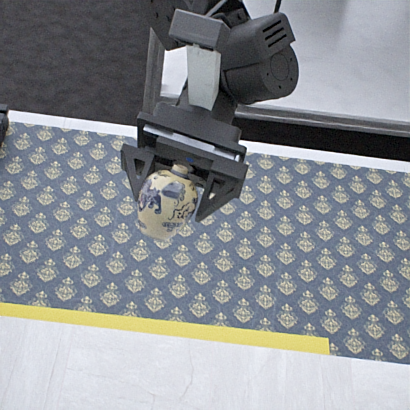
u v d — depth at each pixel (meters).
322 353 1.106
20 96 2.848
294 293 1.177
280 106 2.556
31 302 1.109
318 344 1.116
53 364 1.039
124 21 3.272
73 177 1.295
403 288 1.209
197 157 0.815
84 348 1.062
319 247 1.249
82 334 1.077
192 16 0.724
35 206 1.240
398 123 2.586
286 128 2.899
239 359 1.078
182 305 1.137
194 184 0.871
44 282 1.137
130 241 1.211
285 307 1.156
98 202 1.262
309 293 1.180
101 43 3.141
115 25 3.243
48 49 3.071
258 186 1.333
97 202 1.262
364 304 1.178
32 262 1.160
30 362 1.037
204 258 1.205
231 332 1.113
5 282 1.128
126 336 1.083
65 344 1.062
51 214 1.232
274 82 0.816
